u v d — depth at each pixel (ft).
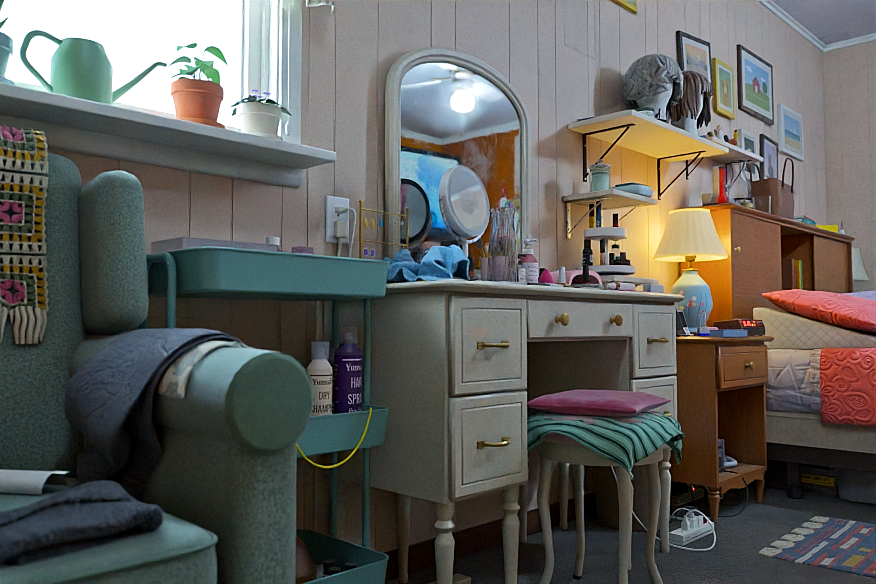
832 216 14.804
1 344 3.668
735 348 8.425
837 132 14.796
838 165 14.761
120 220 3.919
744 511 8.643
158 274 4.447
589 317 6.085
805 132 14.157
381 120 6.439
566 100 8.467
